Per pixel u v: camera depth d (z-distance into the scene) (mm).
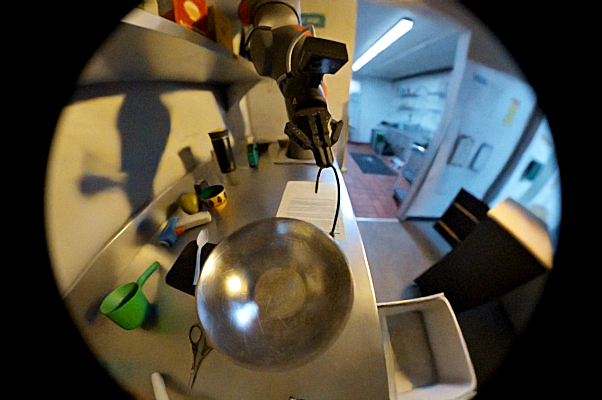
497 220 360
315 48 127
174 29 108
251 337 157
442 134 885
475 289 440
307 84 200
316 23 537
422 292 818
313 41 122
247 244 270
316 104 227
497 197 1027
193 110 463
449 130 843
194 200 383
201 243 317
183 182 458
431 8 311
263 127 1048
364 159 3363
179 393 83
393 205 1867
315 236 262
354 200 1957
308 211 432
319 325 172
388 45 1336
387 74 2753
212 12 208
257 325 183
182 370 112
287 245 297
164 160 378
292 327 184
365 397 101
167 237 288
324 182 579
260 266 276
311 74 179
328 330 143
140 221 286
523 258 233
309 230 266
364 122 4250
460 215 959
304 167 703
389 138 3086
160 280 228
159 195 357
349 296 159
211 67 313
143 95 239
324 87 538
